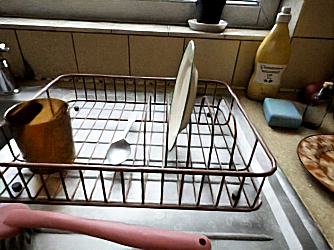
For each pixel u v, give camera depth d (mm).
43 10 687
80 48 614
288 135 462
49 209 291
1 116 556
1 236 224
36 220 232
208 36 594
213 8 586
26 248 247
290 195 320
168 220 285
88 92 596
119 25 640
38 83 639
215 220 288
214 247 257
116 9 683
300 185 342
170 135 393
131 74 652
